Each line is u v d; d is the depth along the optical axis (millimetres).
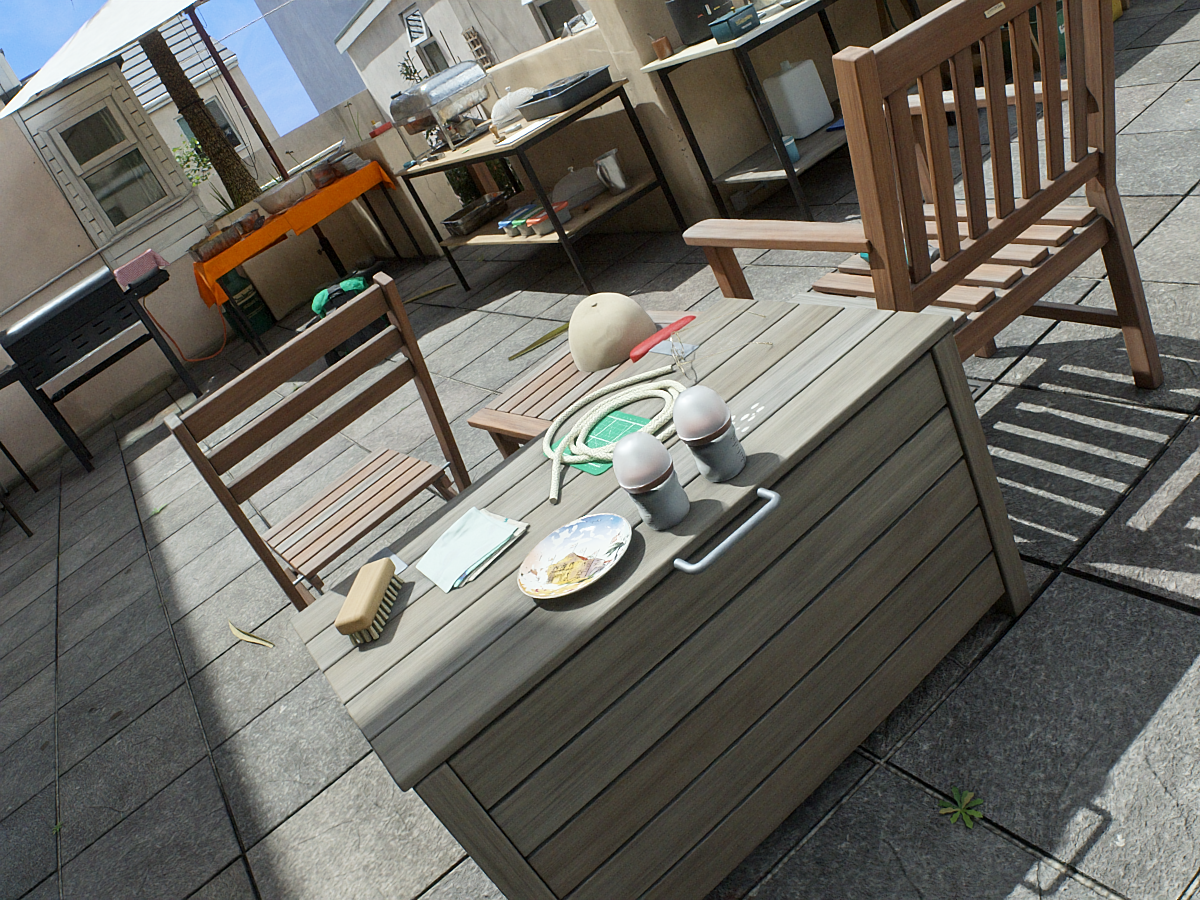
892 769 1364
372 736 1071
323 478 3597
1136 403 1787
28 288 6614
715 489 1182
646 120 3851
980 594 1431
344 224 7199
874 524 1277
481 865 1051
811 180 3945
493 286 4868
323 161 6034
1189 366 1795
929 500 1327
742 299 1667
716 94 3815
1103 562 1494
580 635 1060
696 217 4006
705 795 1214
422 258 6194
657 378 1547
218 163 7208
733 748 1223
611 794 1134
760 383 1366
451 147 4303
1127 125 2957
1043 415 1895
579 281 4227
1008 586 1458
